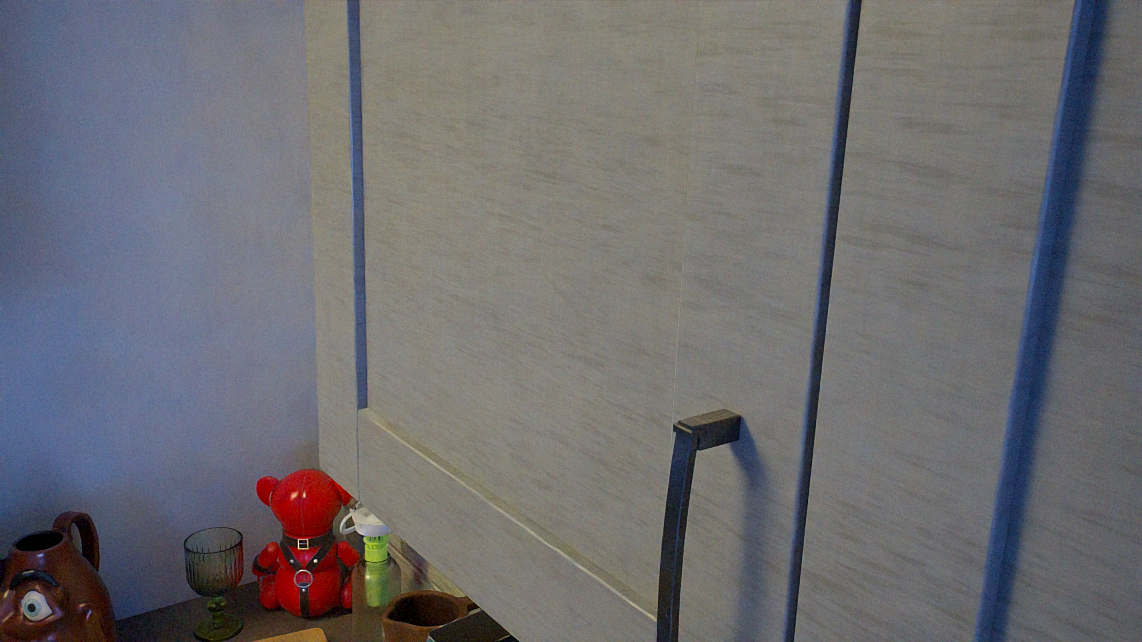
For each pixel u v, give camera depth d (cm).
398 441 83.6
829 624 47.2
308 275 165.4
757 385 49.0
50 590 132.5
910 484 42.5
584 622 64.2
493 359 71.3
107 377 150.4
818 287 45.2
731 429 49.9
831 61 43.0
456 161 72.0
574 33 58.9
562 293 63.3
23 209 138.8
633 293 57.5
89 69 139.6
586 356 62.1
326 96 86.5
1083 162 36.0
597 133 58.4
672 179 53.6
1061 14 35.0
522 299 67.2
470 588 76.4
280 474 170.8
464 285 73.3
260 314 162.1
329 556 158.9
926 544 42.2
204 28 147.1
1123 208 35.1
